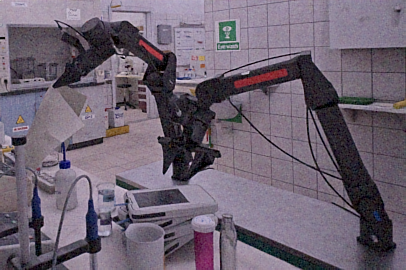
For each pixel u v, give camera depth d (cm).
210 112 94.4
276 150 243.2
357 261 75.2
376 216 77.3
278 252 84.1
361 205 78.4
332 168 215.5
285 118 236.9
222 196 110.6
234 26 263.3
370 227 79.2
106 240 83.9
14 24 439.6
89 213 49.1
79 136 493.3
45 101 99.5
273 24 239.7
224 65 272.6
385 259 75.4
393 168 191.2
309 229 88.9
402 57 185.3
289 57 232.4
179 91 489.4
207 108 94.4
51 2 465.2
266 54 244.9
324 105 83.8
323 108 81.7
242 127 263.2
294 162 233.9
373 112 196.9
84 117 497.9
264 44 245.7
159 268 65.8
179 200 77.5
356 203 79.6
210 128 283.6
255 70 87.5
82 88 495.7
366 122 199.9
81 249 47.6
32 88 463.8
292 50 230.5
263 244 87.1
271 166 247.0
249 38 254.5
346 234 85.8
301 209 99.7
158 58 114.7
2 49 425.2
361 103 188.5
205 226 65.7
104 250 79.7
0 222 83.4
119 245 81.5
